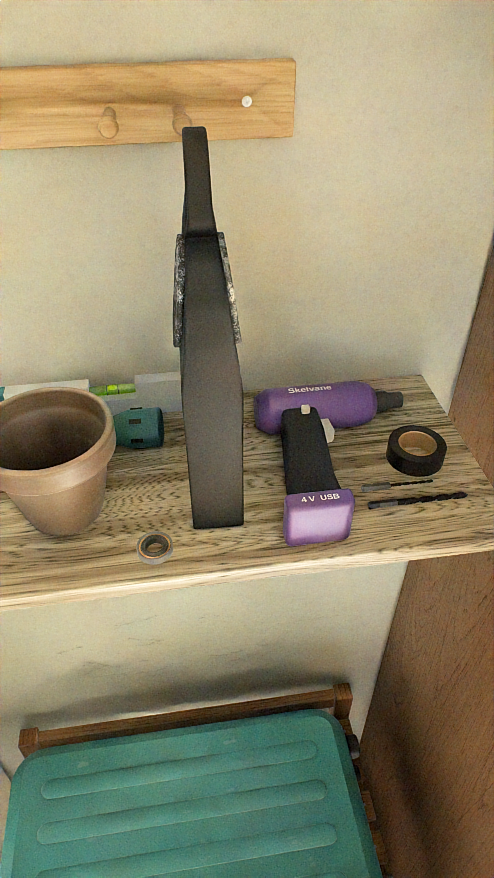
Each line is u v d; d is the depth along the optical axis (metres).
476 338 0.669
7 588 0.498
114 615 0.948
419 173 0.571
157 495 0.576
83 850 0.814
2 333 0.615
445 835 0.905
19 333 0.617
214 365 0.426
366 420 0.632
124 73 0.472
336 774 0.884
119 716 1.156
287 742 0.918
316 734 0.927
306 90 0.512
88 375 0.661
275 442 0.633
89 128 0.493
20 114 0.479
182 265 0.428
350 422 0.628
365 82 0.515
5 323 0.608
